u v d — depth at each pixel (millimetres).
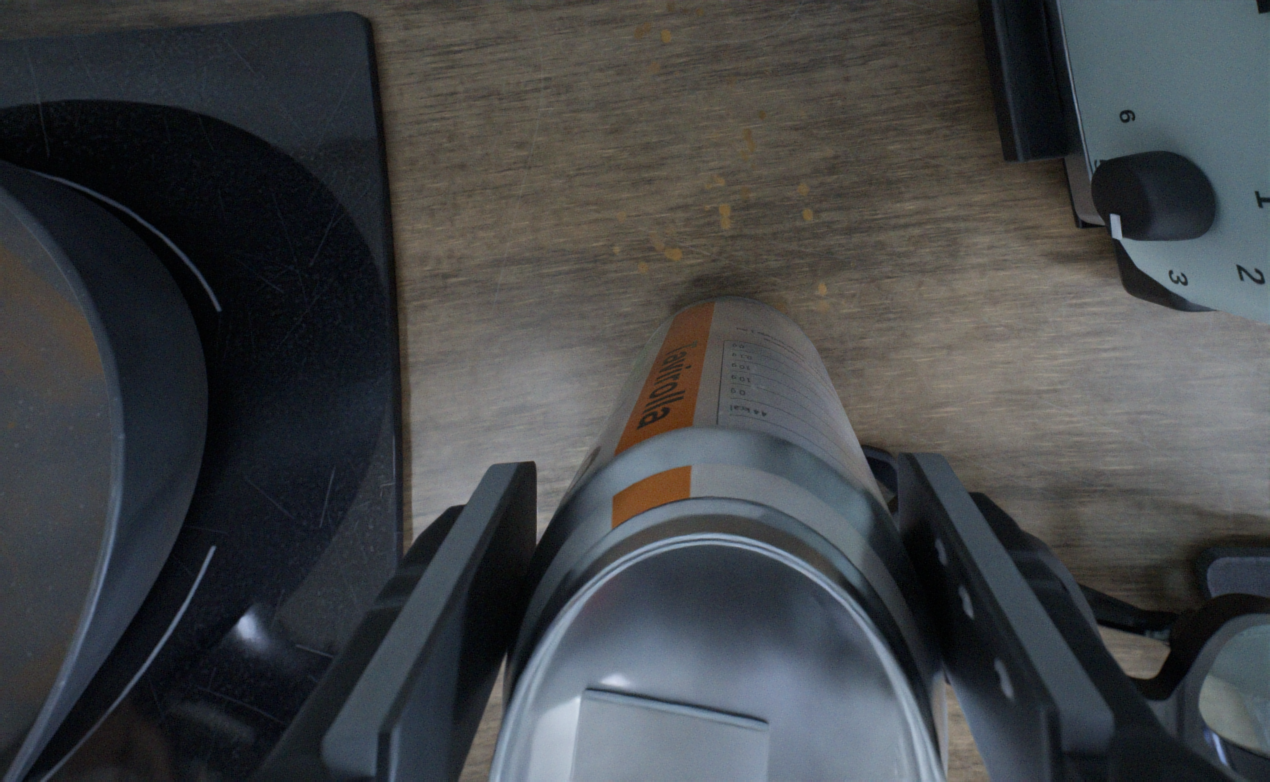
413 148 193
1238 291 129
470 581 73
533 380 186
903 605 77
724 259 186
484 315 188
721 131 189
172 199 190
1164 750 57
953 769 174
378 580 179
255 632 179
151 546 159
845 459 91
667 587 73
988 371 180
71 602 177
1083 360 179
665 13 193
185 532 182
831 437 96
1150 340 179
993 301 182
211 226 189
